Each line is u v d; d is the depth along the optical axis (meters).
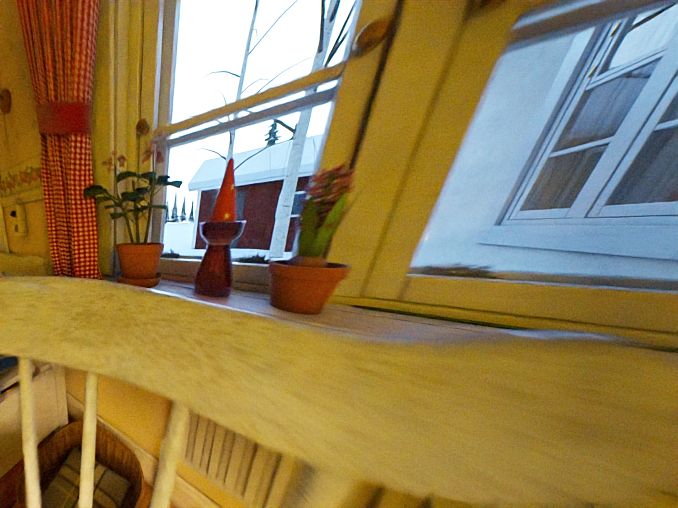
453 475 0.100
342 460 0.121
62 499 0.704
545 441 0.086
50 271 0.714
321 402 0.124
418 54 0.294
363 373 0.114
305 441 0.129
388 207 0.339
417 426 0.105
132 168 0.618
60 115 0.508
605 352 0.080
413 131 0.310
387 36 0.313
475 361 0.095
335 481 0.124
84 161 0.549
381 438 0.112
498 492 0.093
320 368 0.124
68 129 0.514
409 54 0.298
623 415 0.077
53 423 0.868
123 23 0.518
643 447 0.075
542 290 0.281
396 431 0.109
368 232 0.358
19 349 0.233
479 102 0.280
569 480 0.084
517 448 0.090
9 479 0.828
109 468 0.853
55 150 0.565
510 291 0.295
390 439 0.110
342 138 0.361
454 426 0.099
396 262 0.353
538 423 0.087
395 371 0.108
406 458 0.107
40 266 0.712
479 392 0.094
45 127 0.559
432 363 0.101
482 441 0.095
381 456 0.112
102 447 0.876
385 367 0.110
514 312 0.296
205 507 0.645
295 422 0.132
